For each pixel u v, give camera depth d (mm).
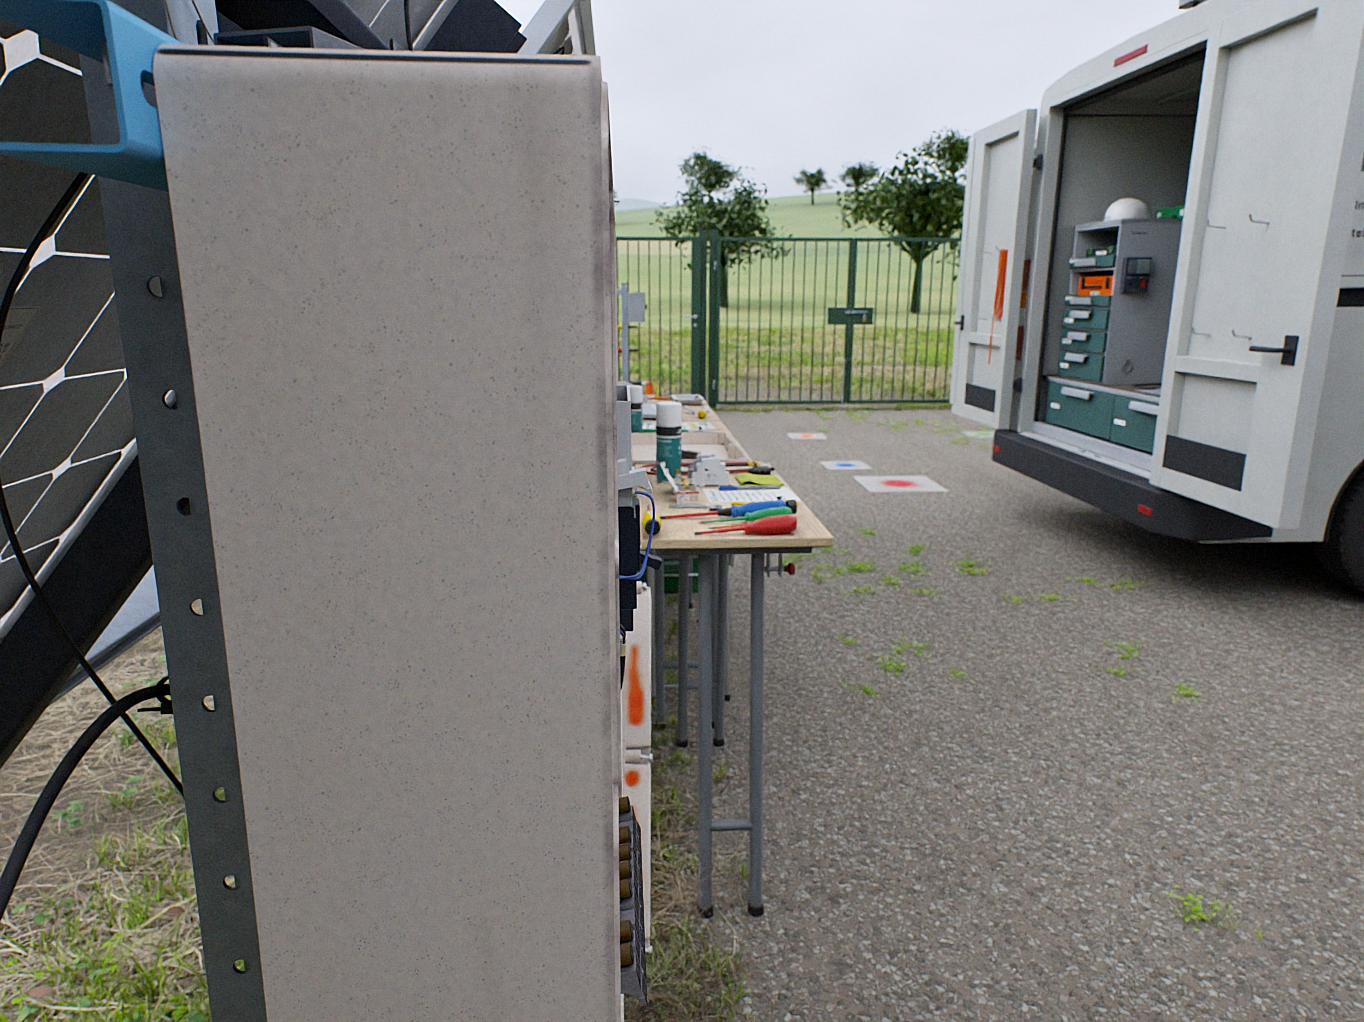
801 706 2993
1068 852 2225
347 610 325
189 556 438
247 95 285
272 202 292
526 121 291
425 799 344
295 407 307
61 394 1011
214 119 286
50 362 941
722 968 1806
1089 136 5186
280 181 291
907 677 3221
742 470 2434
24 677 950
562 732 341
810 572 4424
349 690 332
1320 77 3005
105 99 391
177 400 462
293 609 324
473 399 311
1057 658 3395
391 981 361
